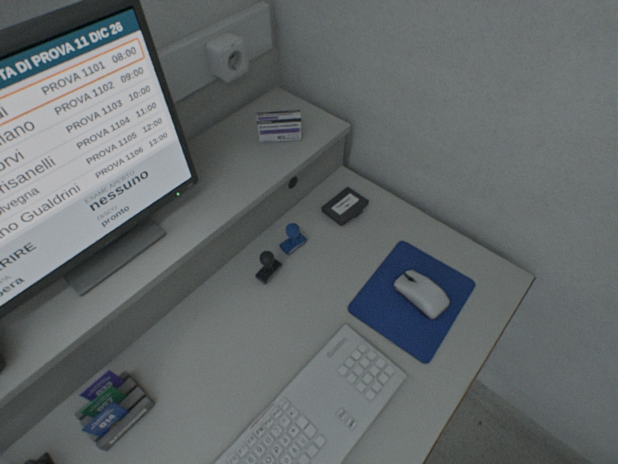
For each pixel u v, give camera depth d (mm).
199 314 773
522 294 798
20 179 486
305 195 960
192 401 675
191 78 796
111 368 709
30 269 566
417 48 723
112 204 615
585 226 719
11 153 461
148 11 683
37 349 588
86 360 662
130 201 640
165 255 691
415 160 900
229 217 743
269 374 702
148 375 702
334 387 673
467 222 911
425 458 623
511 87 653
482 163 784
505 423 1345
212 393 683
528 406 1225
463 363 713
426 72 741
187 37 760
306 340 740
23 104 443
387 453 626
